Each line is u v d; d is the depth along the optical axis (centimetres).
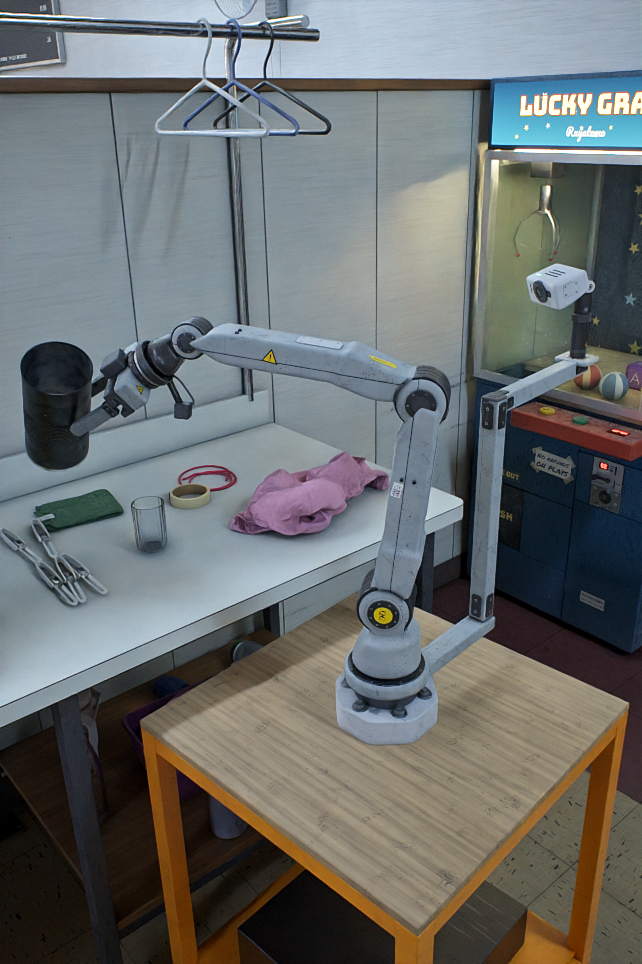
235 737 137.2
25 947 186.1
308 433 254.7
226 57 199.3
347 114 229.1
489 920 161.1
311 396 251.0
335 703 144.4
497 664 153.5
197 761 132.3
